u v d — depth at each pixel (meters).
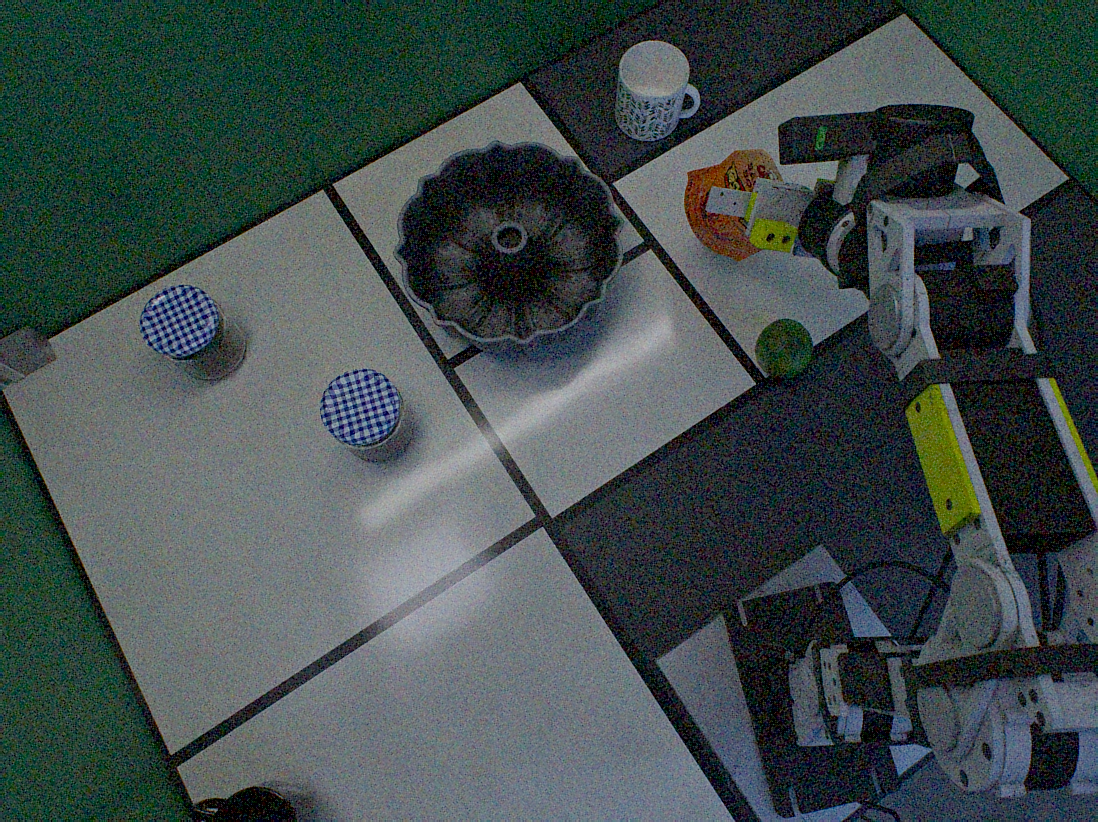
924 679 0.436
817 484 0.865
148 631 0.824
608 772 0.778
